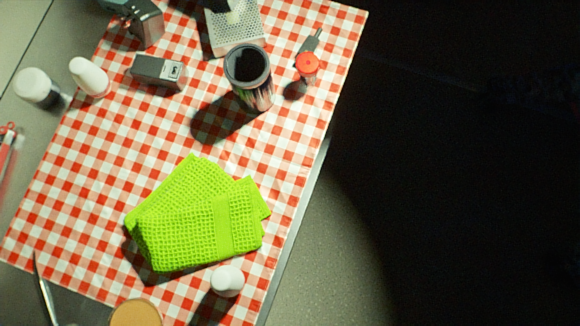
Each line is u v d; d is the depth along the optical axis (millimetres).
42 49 943
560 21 1828
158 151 876
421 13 1864
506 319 1568
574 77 1245
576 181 1671
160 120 891
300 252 1657
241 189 813
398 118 1761
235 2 891
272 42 920
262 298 802
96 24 951
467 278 1607
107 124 894
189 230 794
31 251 841
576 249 1465
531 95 1474
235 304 801
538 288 1587
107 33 943
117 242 837
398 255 1638
